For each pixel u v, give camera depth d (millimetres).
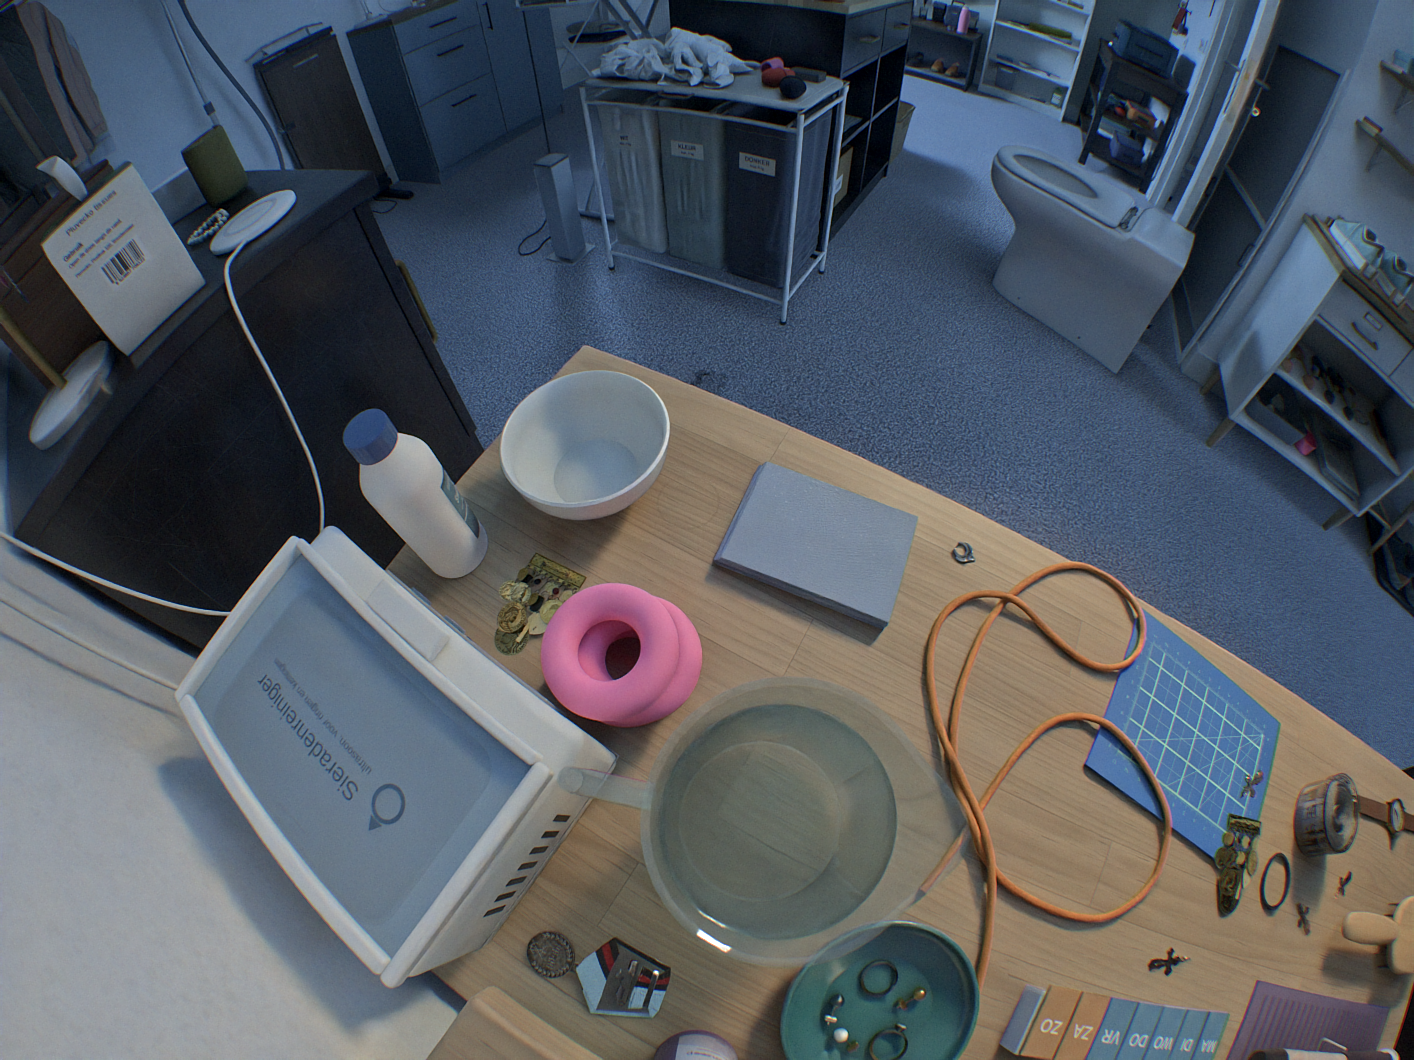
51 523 240
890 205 1953
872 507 363
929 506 376
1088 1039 172
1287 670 918
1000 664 315
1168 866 232
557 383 383
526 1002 231
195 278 305
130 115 1050
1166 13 1750
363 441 254
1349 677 857
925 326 1558
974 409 1384
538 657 336
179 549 365
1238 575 1074
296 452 453
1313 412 1112
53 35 401
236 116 1476
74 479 248
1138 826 250
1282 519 1145
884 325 1561
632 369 456
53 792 125
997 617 331
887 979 226
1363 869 172
